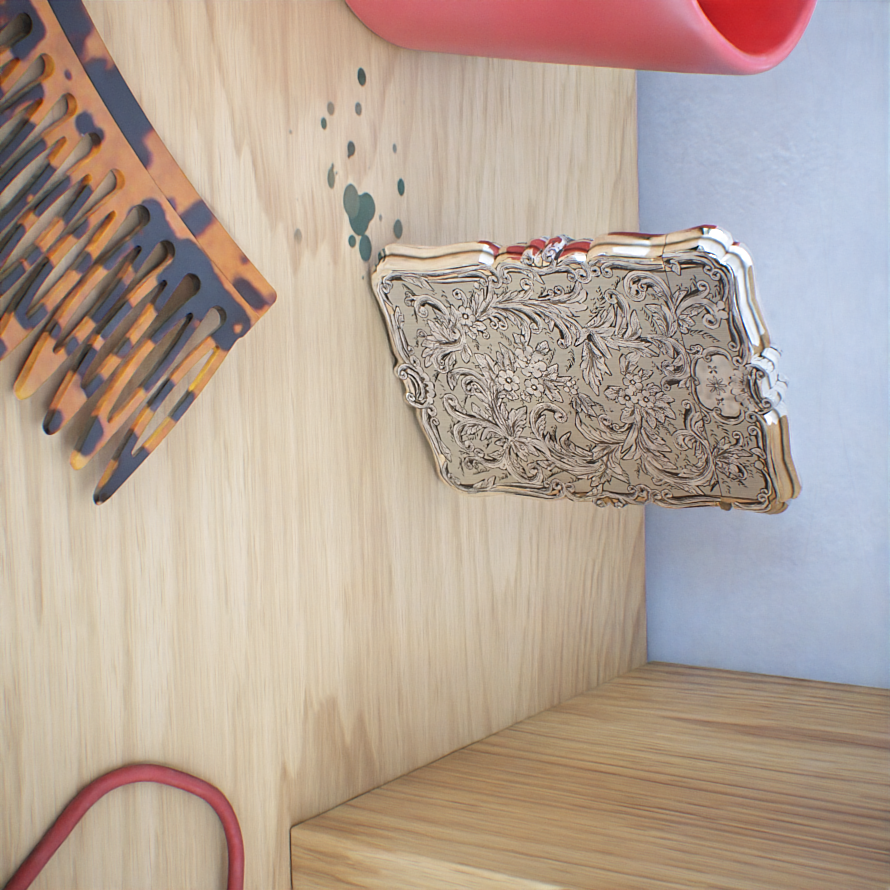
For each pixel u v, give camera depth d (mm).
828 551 488
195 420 327
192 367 326
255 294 324
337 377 367
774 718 434
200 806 331
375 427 380
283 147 348
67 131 291
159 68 316
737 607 508
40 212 287
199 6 325
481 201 417
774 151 487
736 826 346
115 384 299
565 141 454
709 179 501
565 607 461
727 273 318
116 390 299
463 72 409
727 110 495
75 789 301
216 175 330
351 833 349
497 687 430
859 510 481
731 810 357
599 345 346
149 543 316
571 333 348
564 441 368
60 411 287
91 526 303
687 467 353
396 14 357
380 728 384
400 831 349
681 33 315
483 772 392
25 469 289
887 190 467
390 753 388
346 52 367
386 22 362
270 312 346
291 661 355
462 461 390
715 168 499
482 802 368
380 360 381
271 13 344
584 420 361
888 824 344
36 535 291
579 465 370
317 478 361
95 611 304
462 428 383
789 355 490
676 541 519
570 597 463
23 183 287
